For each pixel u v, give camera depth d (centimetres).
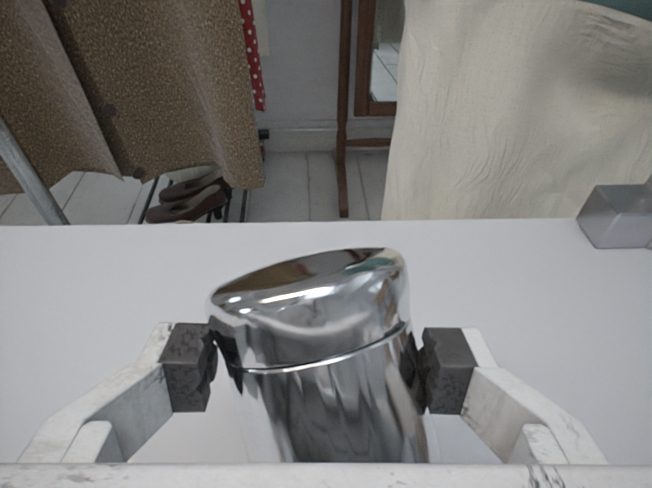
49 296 27.9
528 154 43.6
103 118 74.1
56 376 23.9
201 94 72.3
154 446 21.3
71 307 27.3
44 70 68.7
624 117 43.3
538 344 25.8
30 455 7.4
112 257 30.4
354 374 9.4
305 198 148.3
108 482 6.3
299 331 9.1
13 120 70.1
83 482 6.3
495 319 27.1
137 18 64.0
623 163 46.6
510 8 34.3
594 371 24.6
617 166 47.0
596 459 7.8
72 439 7.7
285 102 155.3
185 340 10.4
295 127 161.4
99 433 7.9
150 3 63.0
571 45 36.9
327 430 9.4
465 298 28.2
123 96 69.5
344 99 129.3
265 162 163.5
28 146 73.5
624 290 28.9
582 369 24.7
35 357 24.7
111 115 69.2
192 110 76.8
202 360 10.2
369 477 6.6
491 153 43.0
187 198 120.3
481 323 26.8
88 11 59.5
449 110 42.4
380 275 9.8
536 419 8.7
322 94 153.9
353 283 9.3
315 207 145.0
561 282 29.3
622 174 47.4
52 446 7.6
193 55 66.6
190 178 130.9
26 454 7.5
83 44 61.0
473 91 40.3
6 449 21.2
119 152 79.9
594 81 40.9
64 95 71.2
